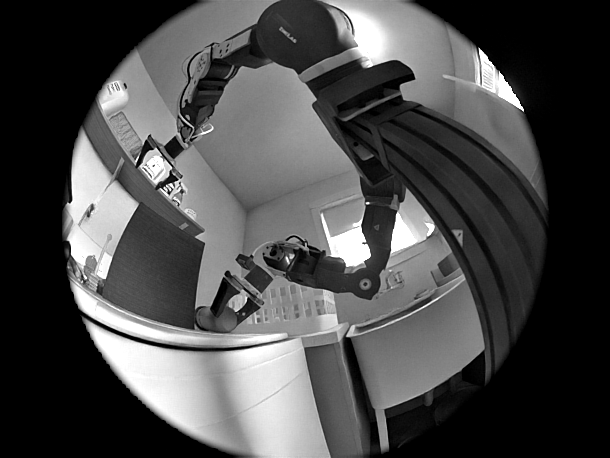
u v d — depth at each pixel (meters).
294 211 1.582
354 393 0.249
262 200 1.821
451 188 0.054
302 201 1.633
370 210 0.266
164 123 0.674
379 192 0.270
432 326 0.262
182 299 0.191
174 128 0.803
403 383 0.187
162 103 0.595
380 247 0.244
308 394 0.197
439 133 0.063
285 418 0.094
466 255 0.056
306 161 1.518
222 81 0.193
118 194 0.332
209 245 1.048
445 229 0.079
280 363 0.198
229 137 1.141
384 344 0.297
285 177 1.630
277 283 0.580
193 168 1.050
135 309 0.093
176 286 0.193
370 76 0.084
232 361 0.118
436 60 0.468
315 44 0.074
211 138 1.090
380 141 0.117
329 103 0.107
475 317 0.186
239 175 1.485
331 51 0.080
